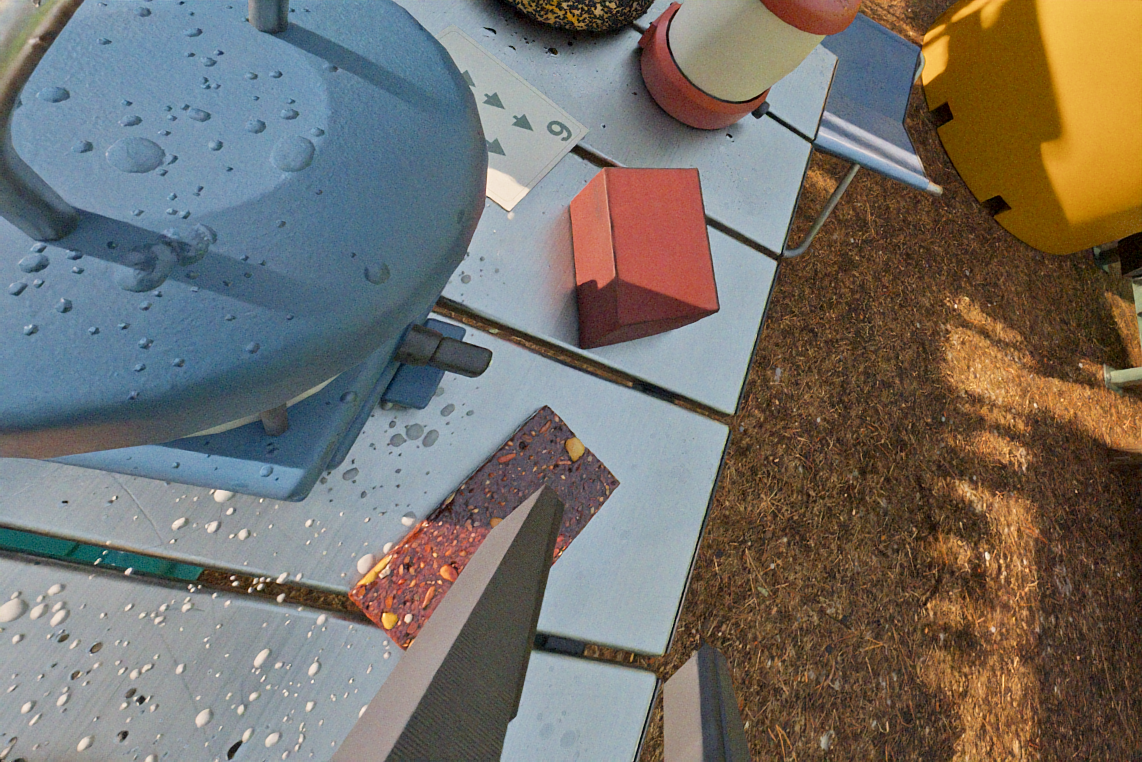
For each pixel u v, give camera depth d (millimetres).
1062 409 1614
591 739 233
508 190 297
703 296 283
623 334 276
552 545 79
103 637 176
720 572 926
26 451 90
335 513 216
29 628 170
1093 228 1716
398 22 137
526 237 295
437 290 132
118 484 189
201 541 194
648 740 789
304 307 106
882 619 1056
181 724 178
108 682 174
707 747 80
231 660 188
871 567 1084
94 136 94
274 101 110
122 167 94
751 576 952
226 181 101
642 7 370
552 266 296
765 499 1017
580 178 324
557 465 254
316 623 202
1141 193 1551
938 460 1281
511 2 329
